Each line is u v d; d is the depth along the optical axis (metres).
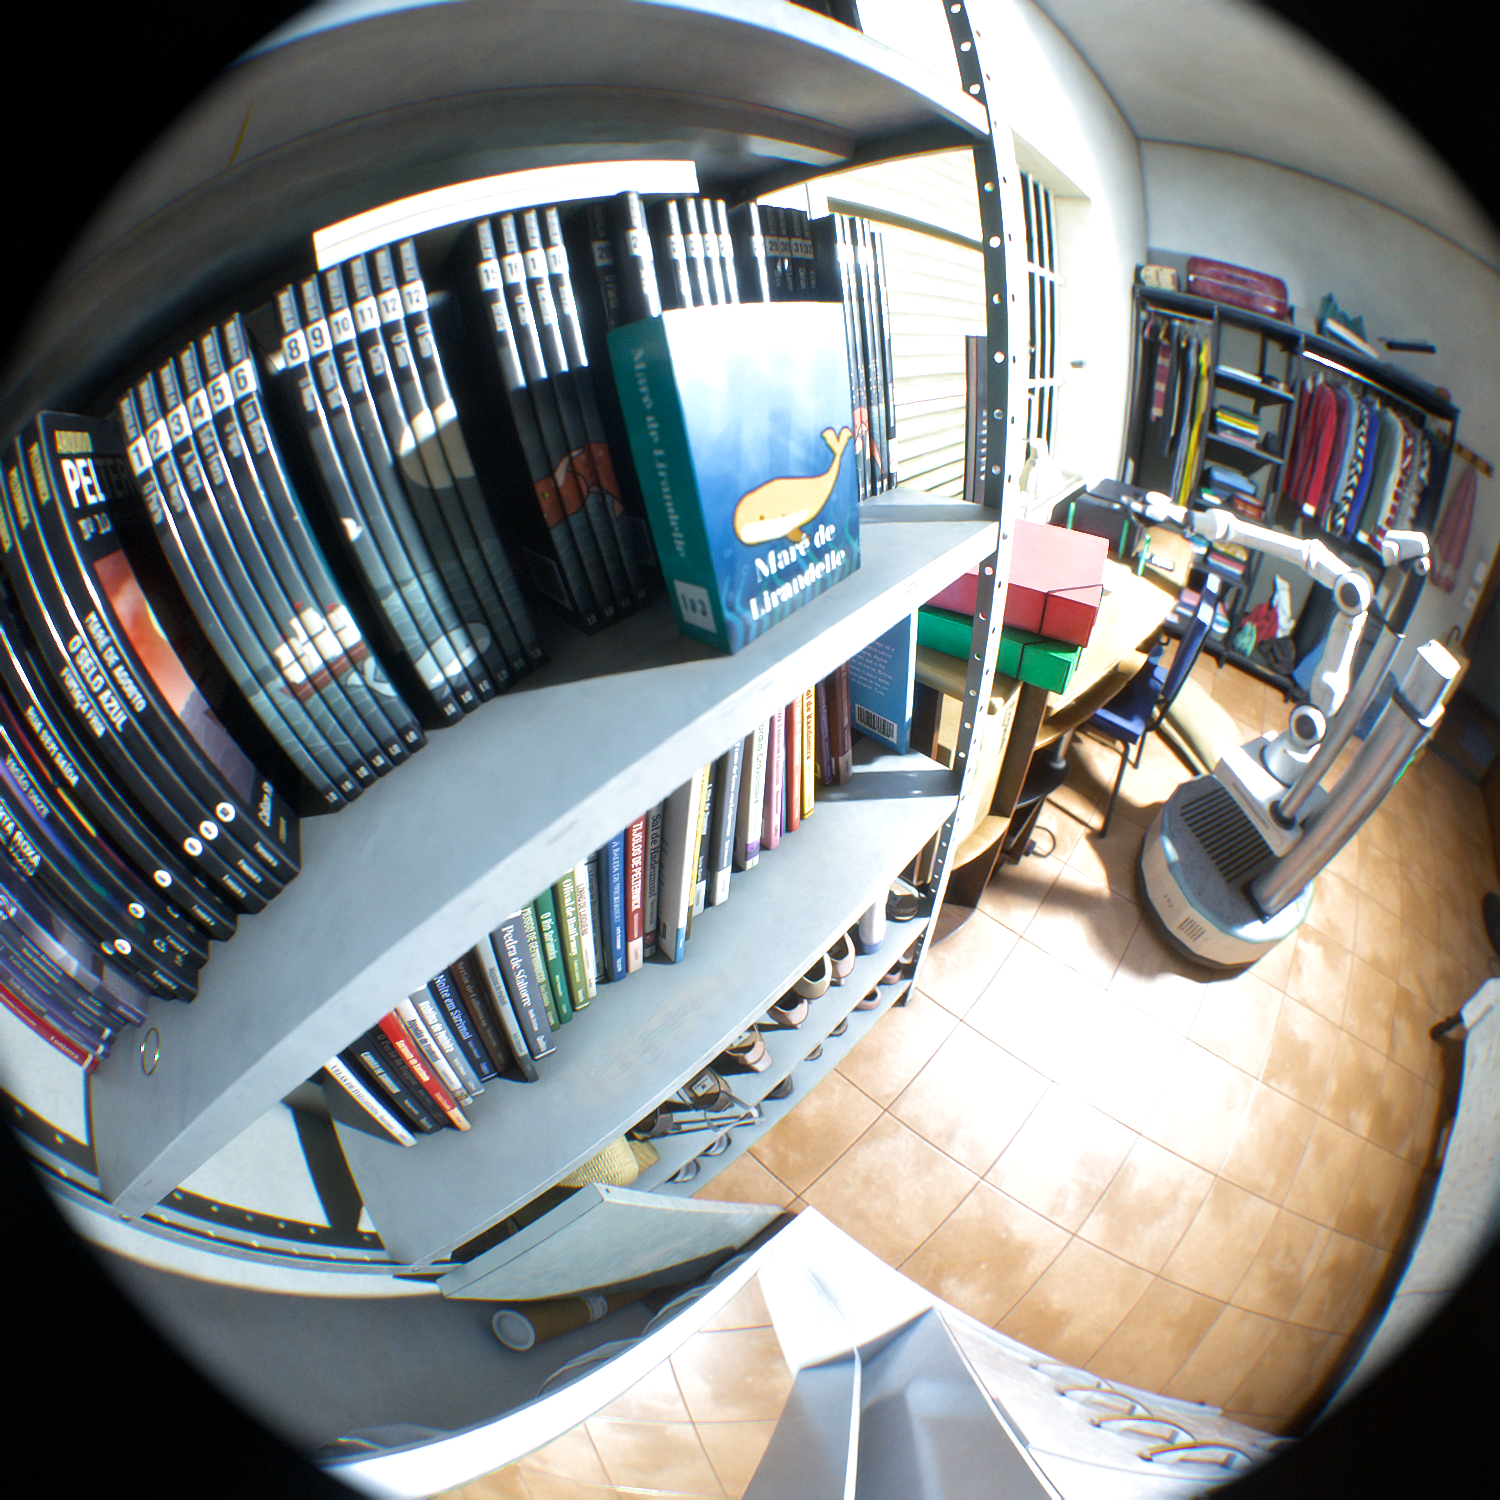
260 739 0.200
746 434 0.207
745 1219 0.685
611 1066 0.408
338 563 0.213
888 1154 0.956
